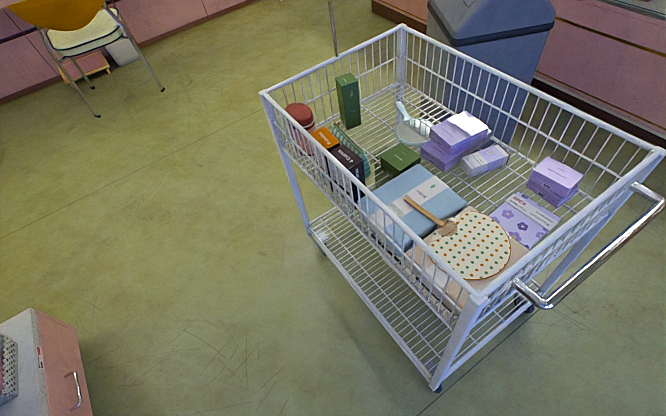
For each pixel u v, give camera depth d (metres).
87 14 1.974
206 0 2.960
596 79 1.689
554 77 1.854
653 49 1.448
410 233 0.615
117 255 1.658
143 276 1.570
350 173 0.717
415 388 1.176
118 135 2.228
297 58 2.529
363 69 2.345
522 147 1.762
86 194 1.936
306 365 1.261
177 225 1.725
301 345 1.305
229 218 1.712
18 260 1.712
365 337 1.295
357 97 1.007
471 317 0.569
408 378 1.196
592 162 0.781
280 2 3.136
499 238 0.728
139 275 1.576
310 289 1.436
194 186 1.873
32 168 2.131
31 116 2.487
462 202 0.798
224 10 3.110
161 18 2.858
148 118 2.301
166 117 2.284
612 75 1.623
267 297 1.438
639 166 0.642
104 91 2.574
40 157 2.187
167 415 1.217
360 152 0.876
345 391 1.195
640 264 1.336
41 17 1.889
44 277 1.632
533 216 0.804
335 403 1.177
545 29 1.277
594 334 1.209
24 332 1.161
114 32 2.146
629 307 1.248
